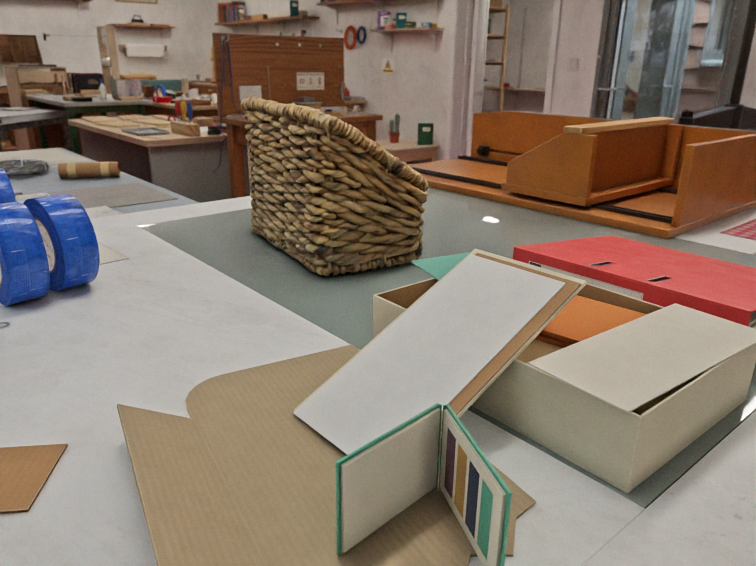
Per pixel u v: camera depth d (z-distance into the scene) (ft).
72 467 1.683
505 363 1.796
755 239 3.959
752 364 1.999
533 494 1.598
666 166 5.193
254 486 1.601
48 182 5.962
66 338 2.458
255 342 2.441
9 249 2.571
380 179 3.124
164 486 1.475
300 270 3.294
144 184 5.918
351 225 3.104
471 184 5.349
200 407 1.962
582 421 1.671
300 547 1.402
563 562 1.381
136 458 1.540
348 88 22.622
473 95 19.272
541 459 1.739
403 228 3.289
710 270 2.804
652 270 2.681
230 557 1.323
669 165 5.172
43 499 1.560
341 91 13.207
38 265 2.658
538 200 4.753
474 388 1.755
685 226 4.079
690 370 1.754
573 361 1.799
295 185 3.225
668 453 1.723
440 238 3.923
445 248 3.713
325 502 1.546
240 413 1.931
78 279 2.893
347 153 2.976
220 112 11.632
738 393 1.989
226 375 2.163
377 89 21.409
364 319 2.677
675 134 5.079
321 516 1.498
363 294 2.964
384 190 3.150
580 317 2.195
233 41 11.420
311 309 2.779
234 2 26.399
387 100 21.136
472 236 3.976
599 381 1.687
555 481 1.648
